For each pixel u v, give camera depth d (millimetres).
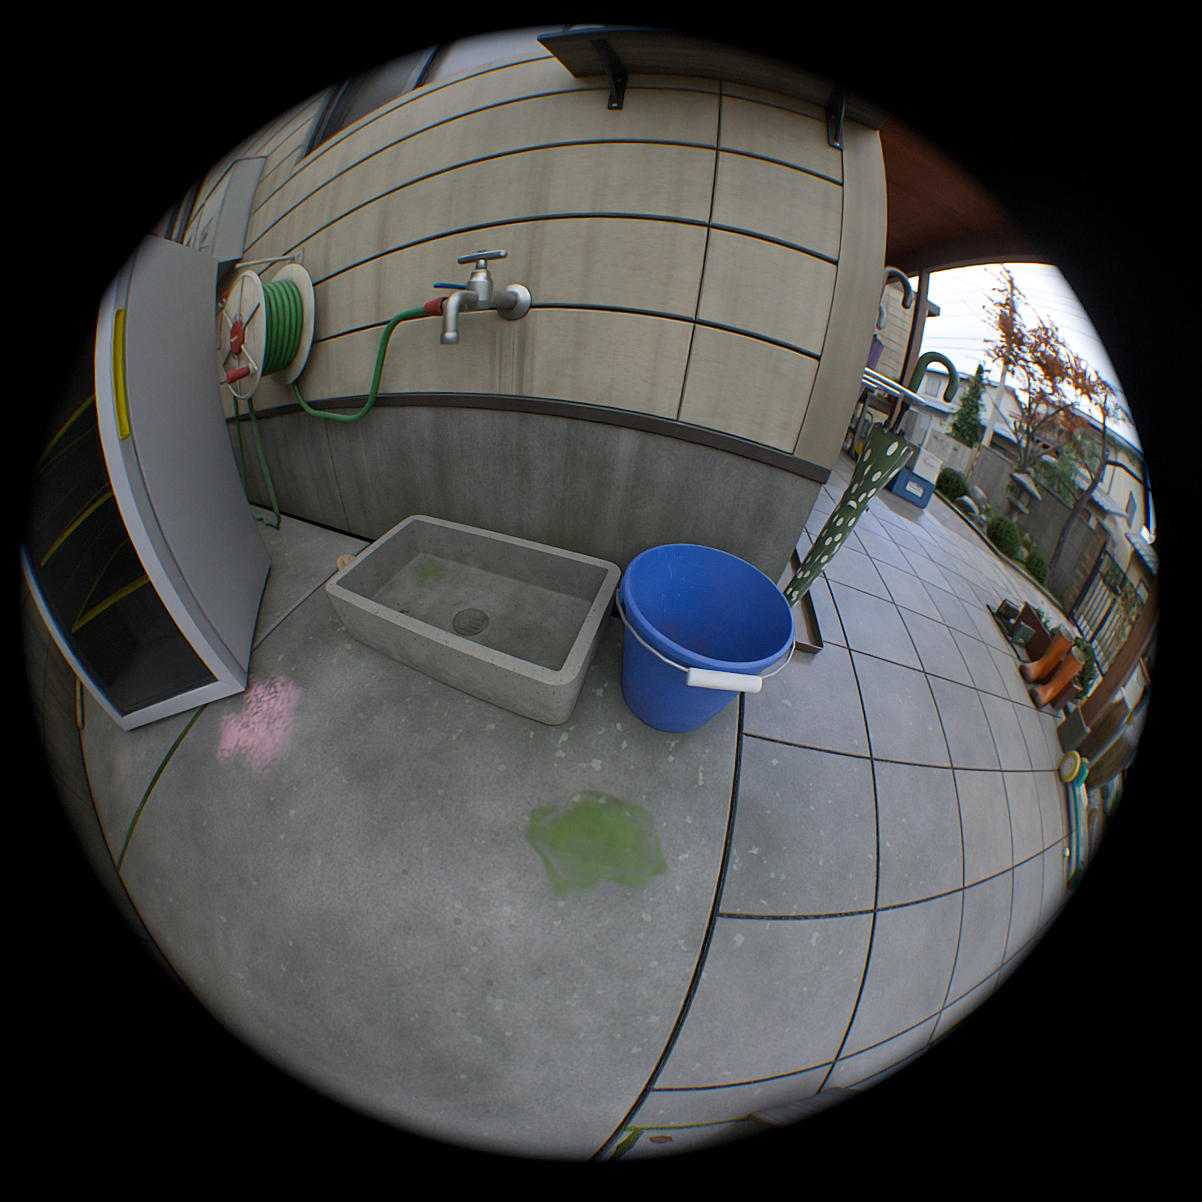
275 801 320
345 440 649
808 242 224
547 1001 205
